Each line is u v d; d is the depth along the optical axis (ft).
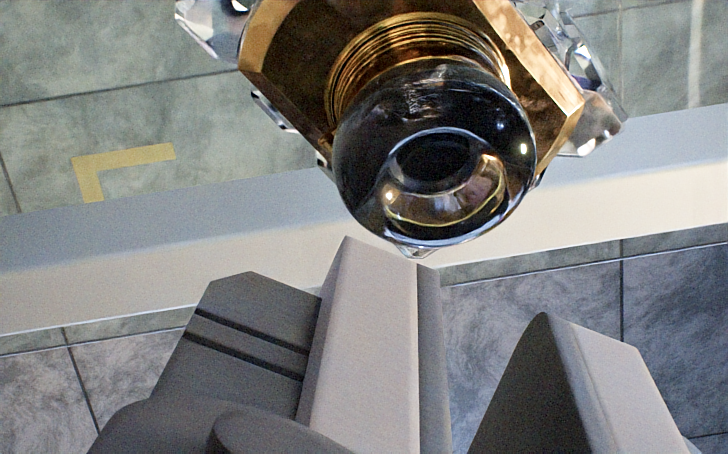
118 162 4.587
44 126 4.472
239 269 1.027
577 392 0.238
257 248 1.016
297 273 1.035
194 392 0.207
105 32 4.281
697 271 5.161
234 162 4.637
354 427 0.184
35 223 1.055
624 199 1.023
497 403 0.296
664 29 4.483
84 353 5.103
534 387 0.267
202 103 4.479
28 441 5.358
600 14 4.423
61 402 5.246
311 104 0.760
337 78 0.745
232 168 4.651
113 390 5.235
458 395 5.443
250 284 0.267
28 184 4.607
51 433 5.344
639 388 0.256
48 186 4.620
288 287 0.274
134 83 4.406
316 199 1.033
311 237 1.015
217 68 4.403
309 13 0.725
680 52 4.544
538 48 0.764
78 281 1.019
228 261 1.021
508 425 0.276
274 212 1.026
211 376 0.215
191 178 4.659
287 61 0.742
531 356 0.280
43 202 4.659
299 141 4.610
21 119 4.446
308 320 0.260
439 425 0.197
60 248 1.023
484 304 5.155
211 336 0.232
